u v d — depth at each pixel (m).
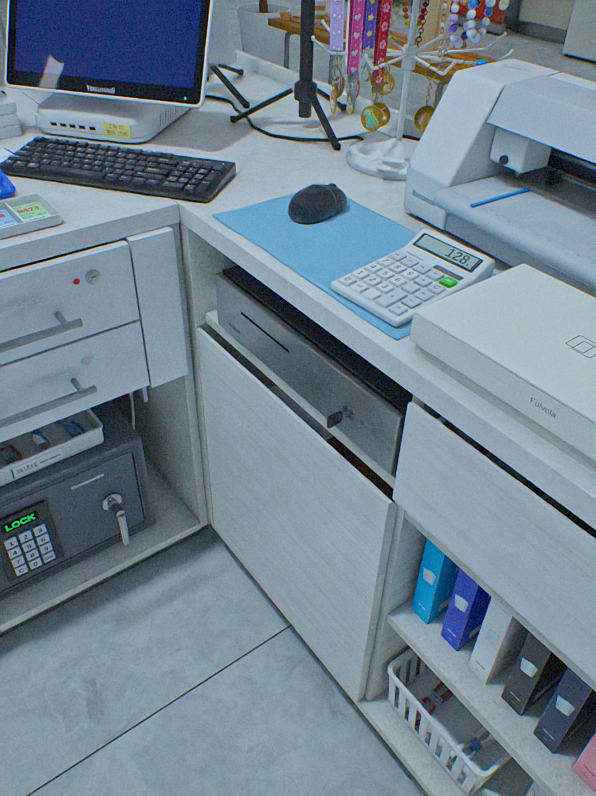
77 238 0.918
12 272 0.883
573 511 0.577
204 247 1.030
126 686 1.241
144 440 1.550
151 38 1.081
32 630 1.325
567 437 0.578
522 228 0.785
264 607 1.377
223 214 0.952
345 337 0.761
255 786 1.115
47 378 0.991
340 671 1.141
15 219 0.922
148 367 1.099
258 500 1.159
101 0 1.087
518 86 0.823
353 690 1.125
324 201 0.927
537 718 0.863
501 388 0.618
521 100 0.813
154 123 1.181
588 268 0.717
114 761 1.140
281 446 1.004
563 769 0.816
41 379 0.986
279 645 1.313
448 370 0.673
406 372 0.694
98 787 1.108
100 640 1.311
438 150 0.892
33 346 0.949
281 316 0.914
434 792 1.032
